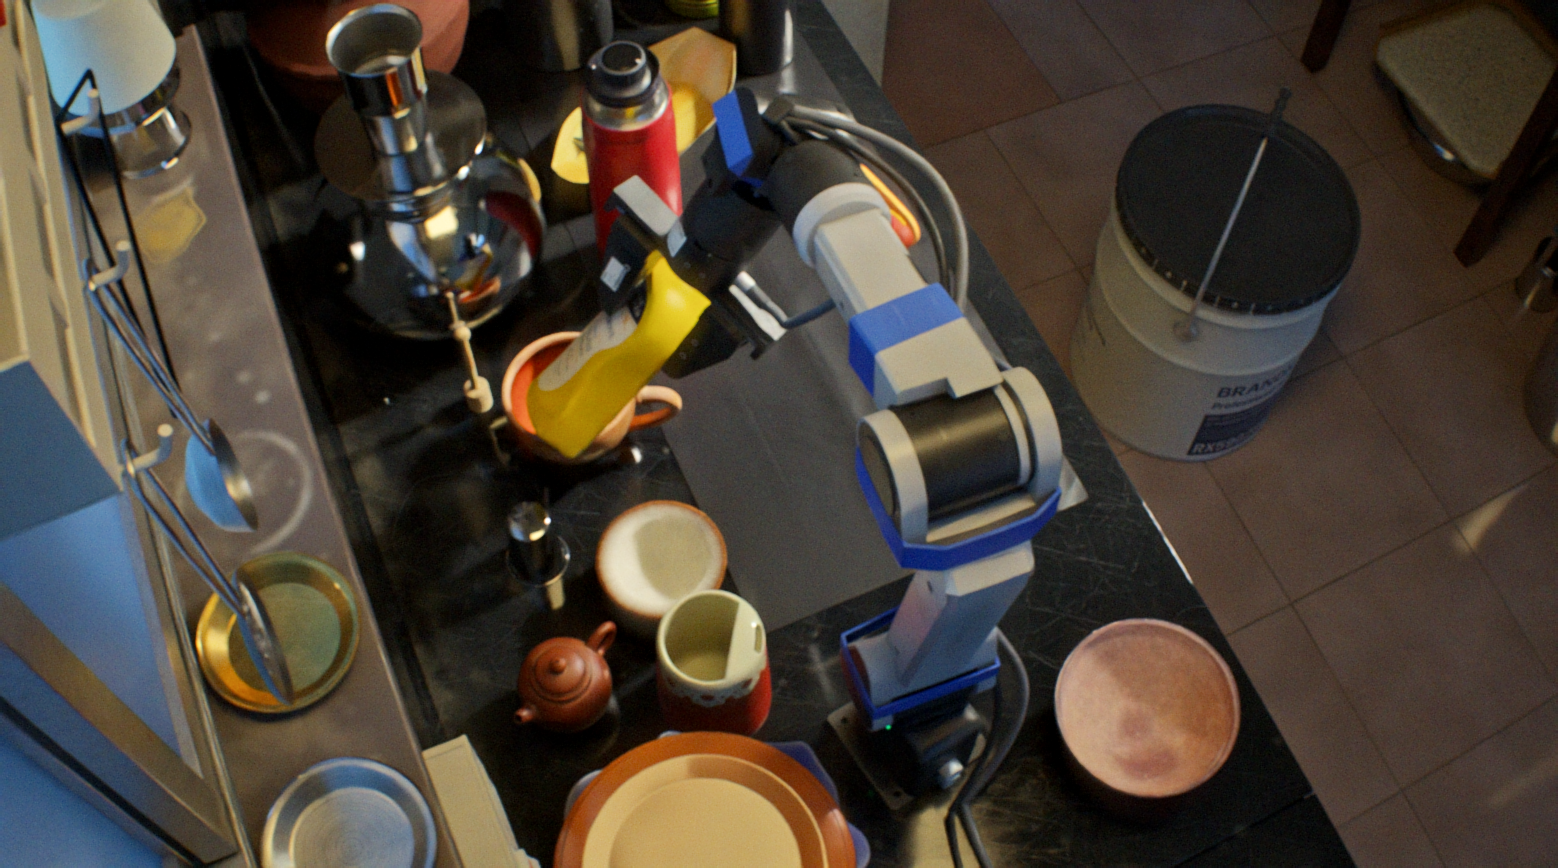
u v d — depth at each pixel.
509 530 1.156
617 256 1.063
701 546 1.178
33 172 0.502
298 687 0.812
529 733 1.142
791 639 1.182
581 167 1.405
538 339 1.323
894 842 1.098
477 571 1.211
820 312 1.010
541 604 1.196
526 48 1.462
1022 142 2.451
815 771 1.012
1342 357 2.243
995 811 1.110
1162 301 1.880
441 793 0.878
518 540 1.153
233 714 0.804
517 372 1.235
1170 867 1.085
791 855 0.958
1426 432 2.173
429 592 1.201
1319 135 2.470
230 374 0.916
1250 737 1.135
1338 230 1.867
